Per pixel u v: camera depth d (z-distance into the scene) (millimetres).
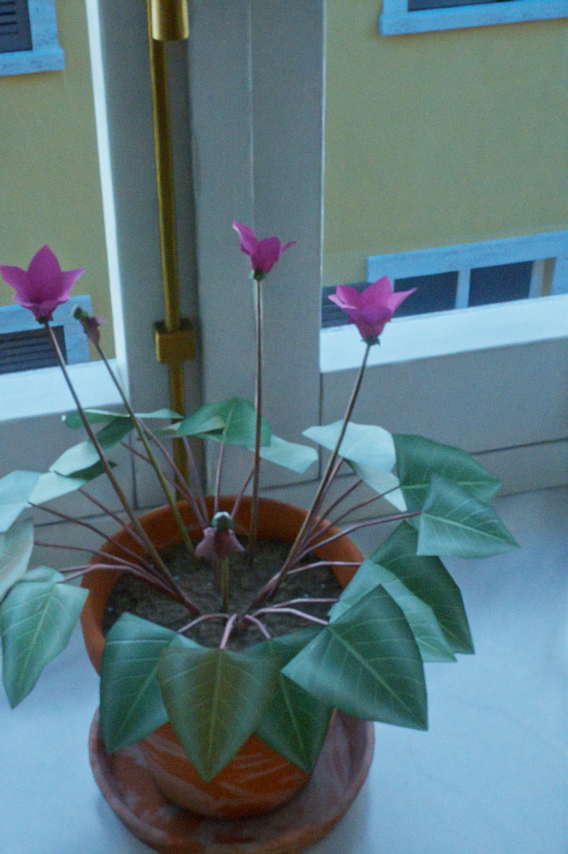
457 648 696
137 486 927
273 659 640
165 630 671
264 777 753
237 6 746
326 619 754
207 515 767
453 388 944
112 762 819
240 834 782
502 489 1008
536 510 1001
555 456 1002
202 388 886
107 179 813
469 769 824
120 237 819
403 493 735
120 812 770
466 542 706
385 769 824
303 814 792
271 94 791
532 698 866
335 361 921
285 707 655
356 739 823
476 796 809
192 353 856
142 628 673
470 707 861
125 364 873
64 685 875
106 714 656
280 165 818
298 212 838
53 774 822
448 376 937
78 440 895
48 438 888
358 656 645
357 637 648
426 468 746
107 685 662
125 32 751
